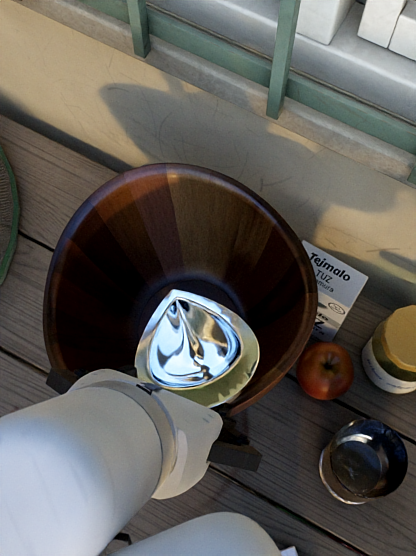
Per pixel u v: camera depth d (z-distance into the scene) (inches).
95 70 33.49
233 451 19.58
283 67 22.96
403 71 24.12
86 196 39.33
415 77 24.04
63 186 39.54
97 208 29.51
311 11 23.35
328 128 25.50
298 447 34.54
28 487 11.68
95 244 30.52
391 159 25.17
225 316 24.36
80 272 30.24
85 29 27.93
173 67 27.11
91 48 32.03
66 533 11.60
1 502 11.75
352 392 35.56
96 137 39.62
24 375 35.69
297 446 34.56
